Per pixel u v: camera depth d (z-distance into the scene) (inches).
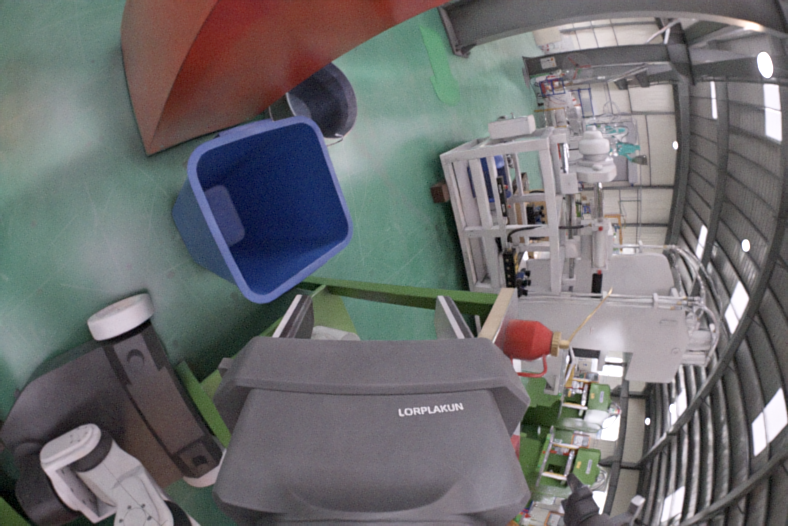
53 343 15.74
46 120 13.33
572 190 60.34
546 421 190.88
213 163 19.59
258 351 3.65
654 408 412.10
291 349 3.75
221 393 3.26
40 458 7.38
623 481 344.54
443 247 79.75
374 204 56.90
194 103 18.02
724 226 247.19
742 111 143.61
